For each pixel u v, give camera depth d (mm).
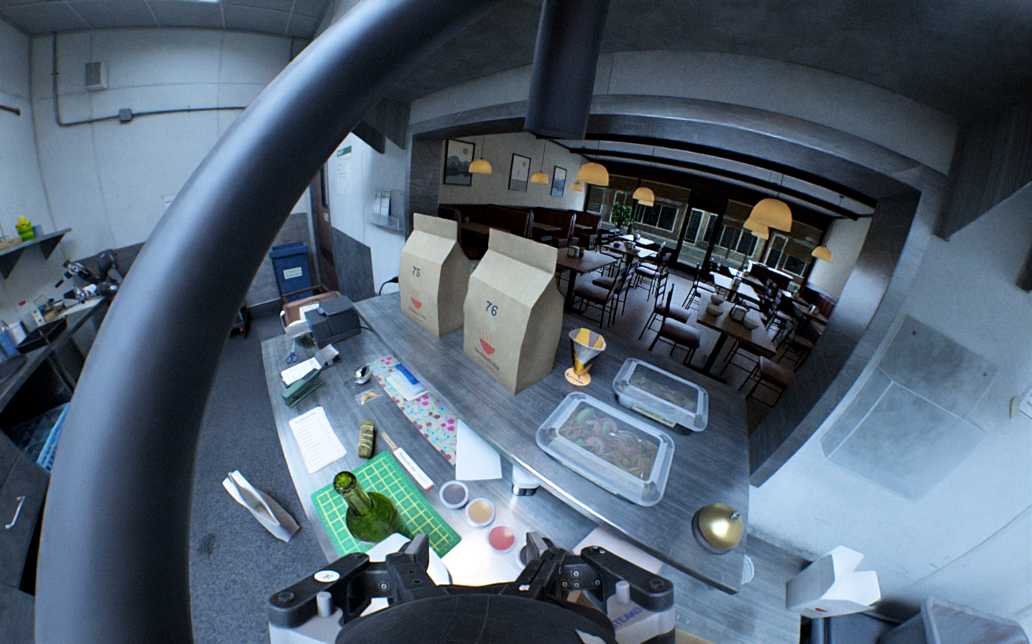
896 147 128
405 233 886
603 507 333
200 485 681
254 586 462
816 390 294
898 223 167
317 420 574
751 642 195
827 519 269
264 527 703
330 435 547
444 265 617
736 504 322
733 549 252
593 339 606
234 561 499
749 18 145
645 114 335
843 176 226
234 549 542
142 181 802
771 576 305
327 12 1065
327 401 644
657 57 287
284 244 2213
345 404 654
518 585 61
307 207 2296
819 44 122
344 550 325
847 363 240
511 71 446
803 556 280
